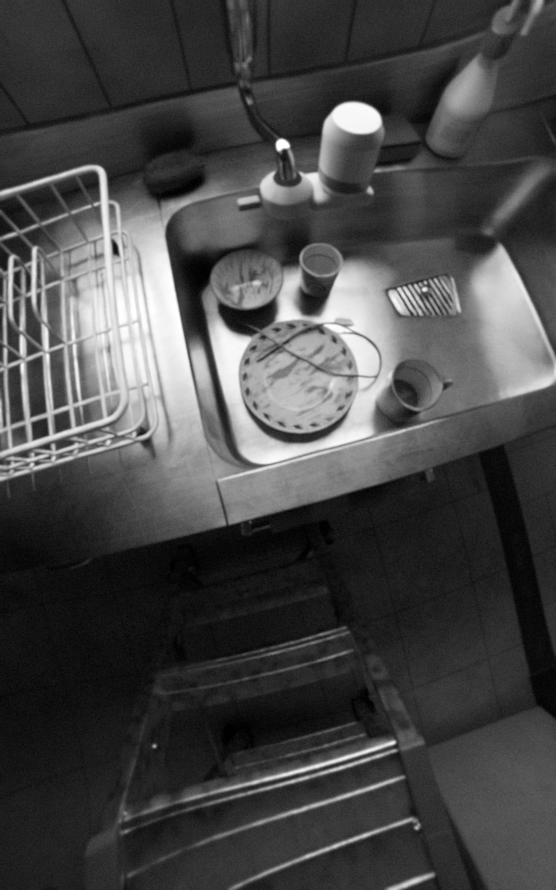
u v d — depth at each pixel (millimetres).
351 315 606
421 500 1168
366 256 625
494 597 1111
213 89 373
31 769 1004
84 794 993
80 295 418
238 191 445
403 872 350
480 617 1100
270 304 608
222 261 562
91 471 382
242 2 267
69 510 374
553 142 473
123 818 359
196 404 394
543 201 509
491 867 691
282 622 1103
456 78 393
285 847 352
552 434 1207
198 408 394
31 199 438
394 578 1126
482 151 468
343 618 657
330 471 383
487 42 355
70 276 422
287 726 1040
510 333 606
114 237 433
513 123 479
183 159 412
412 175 467
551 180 484
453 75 418
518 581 1119
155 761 455
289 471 383
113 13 306
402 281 619
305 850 352
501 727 969
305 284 573
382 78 401
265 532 1150
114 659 1072
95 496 377
